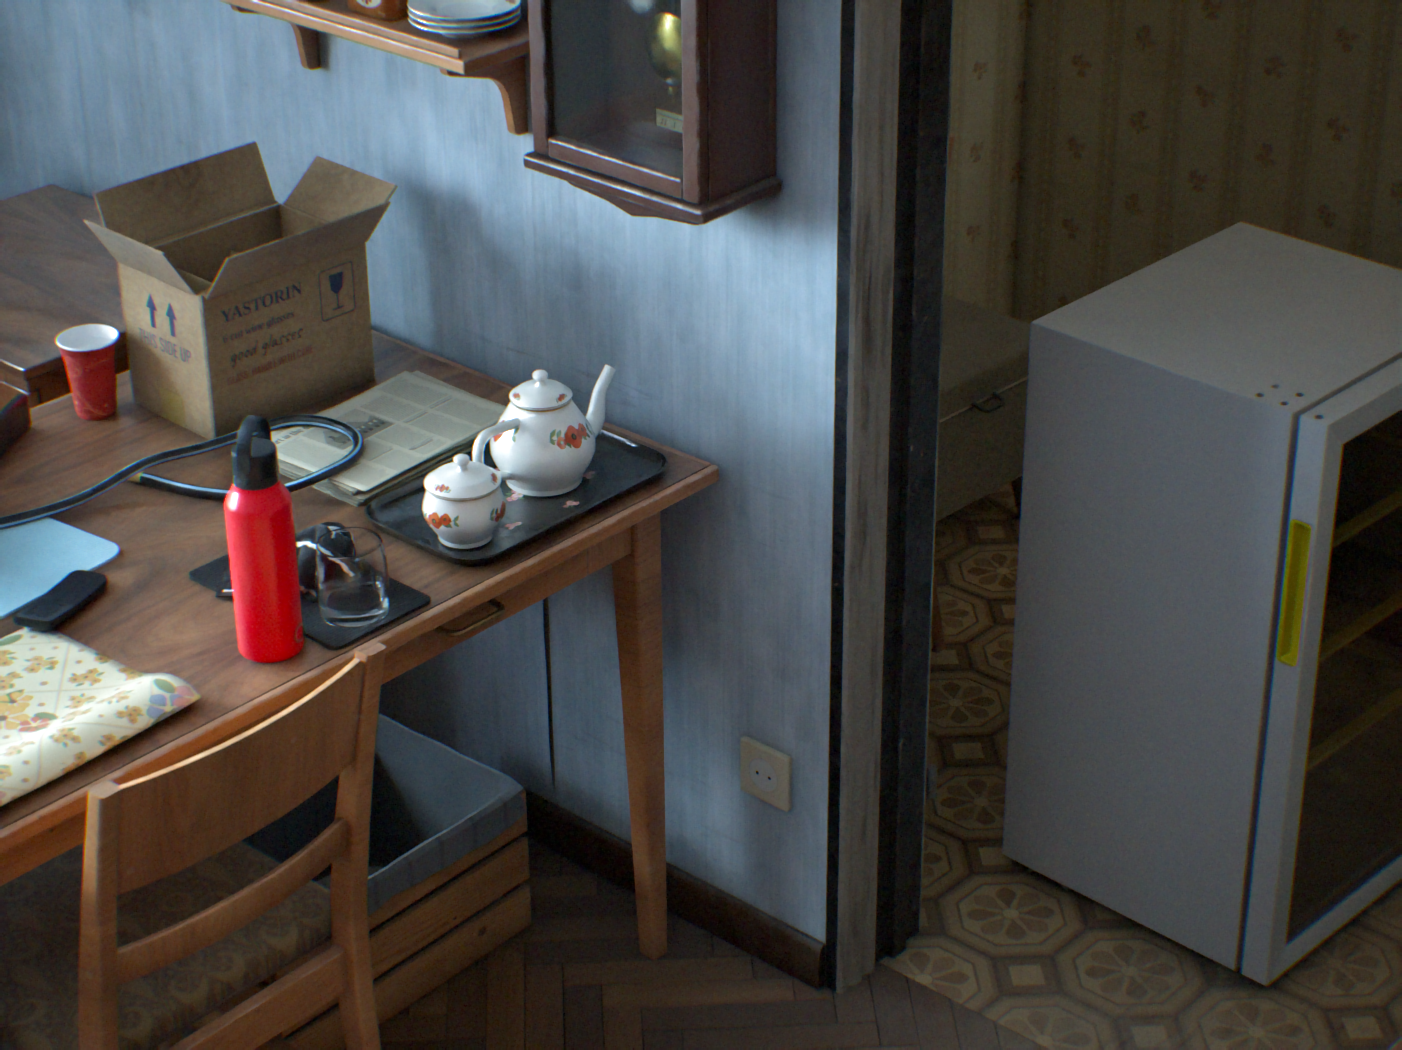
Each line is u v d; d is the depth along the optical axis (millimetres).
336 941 3120
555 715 3936
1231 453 3432
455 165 3652
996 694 4405
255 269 3453
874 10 3105
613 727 3855
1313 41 4704
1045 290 5297
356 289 3627
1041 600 3752
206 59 3939
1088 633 3712
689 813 3809
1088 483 3618
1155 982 3743
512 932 3838
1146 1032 3649
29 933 3080
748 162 3215
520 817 3772
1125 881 3826
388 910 3611
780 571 3506
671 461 3479
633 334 3534
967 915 3882
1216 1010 3688
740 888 3792
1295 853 3638
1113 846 3819
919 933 3846
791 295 3318
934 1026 3665
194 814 2754
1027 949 3811
